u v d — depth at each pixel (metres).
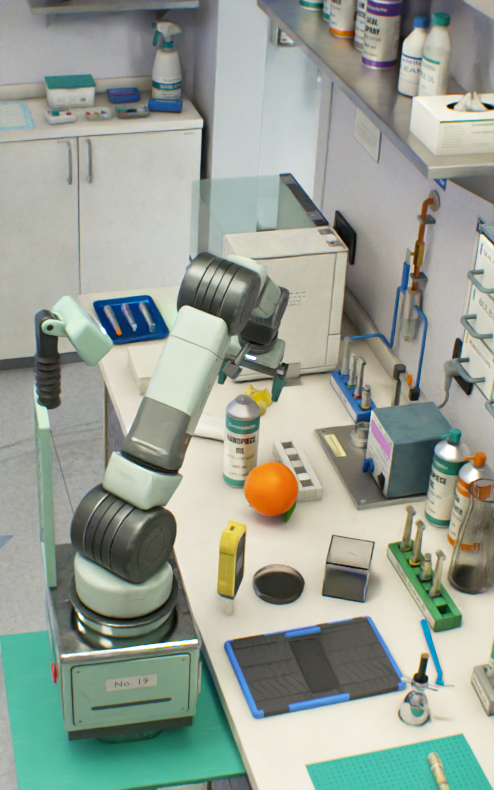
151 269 4.359
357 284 3.048
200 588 2.263
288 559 2.339
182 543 2.362
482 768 1.944
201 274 1.829
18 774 1.960
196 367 1.828
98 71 4.234
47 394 1.838
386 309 2.888
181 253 4.358
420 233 2.592
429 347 2.679
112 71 4.247
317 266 2.708
